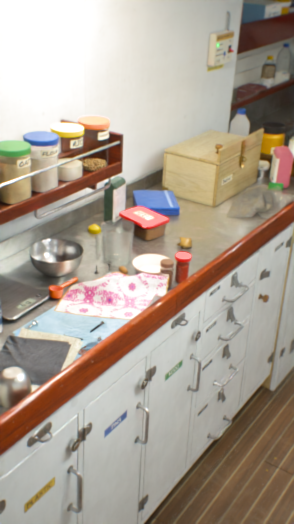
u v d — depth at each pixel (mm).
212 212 2595
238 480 2632
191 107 2927
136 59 2479
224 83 3122
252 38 3487
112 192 2378
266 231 2428
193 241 2350
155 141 2757
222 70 3068
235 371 2553
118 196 2402
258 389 3142
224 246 2325
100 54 2295
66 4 2091
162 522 2439
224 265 2189
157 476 2285
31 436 1555
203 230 2439
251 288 2534
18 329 1798
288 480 2648
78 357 1696
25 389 1516
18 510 1608
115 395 1853
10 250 2174
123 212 2386
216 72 3025
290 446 2816
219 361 2474
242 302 2497
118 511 2096
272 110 3990
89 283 1955
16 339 1729
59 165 1891
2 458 1489
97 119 2073
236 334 2544
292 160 2807
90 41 2233
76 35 2167
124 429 1963
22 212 1810
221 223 2503
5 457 1497
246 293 2504
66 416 1665
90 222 2455
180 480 2615
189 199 2692
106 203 2409
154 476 2262
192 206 2641
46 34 2053
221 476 2645
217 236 2397
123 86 2459
